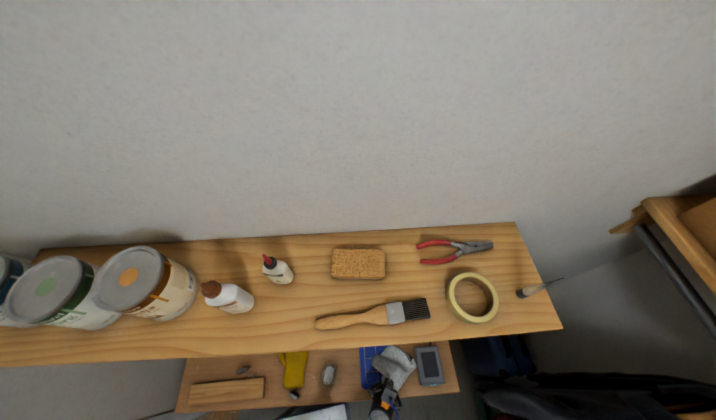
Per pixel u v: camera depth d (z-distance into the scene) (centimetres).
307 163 37.4
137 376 89.4
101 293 38.8
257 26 21.7
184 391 99.5
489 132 34.3
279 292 50.1
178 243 55.9
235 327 46.6
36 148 31.2
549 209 55.3
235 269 52.7
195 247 55.4
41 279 39.9
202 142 32.5
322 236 57.0
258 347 44.8
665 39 24.6
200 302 49.0
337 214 50.9
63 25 20.4
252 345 44.9
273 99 27.9
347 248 52.7
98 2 19.3
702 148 40.1
